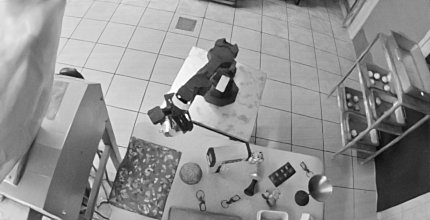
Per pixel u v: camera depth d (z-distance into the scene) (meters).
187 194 1.082
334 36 2.990
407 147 1.788
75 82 0.699
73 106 0.663
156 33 2.470
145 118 2.023
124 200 1.011
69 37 2.279
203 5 2.796
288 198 1.147
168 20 2.587
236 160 1.025
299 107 2.342
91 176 1.623
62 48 2.202
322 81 2.560
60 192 0.618
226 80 1.362
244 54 2.530
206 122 1.373
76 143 0.696
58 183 0.601
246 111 1.449
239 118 1.419
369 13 2.641
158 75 2.236
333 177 2.058
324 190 1.043
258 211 1.097
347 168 2.124
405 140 1.829
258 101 1.495
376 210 1.960
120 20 2.485
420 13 1.771
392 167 1.918
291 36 2.806
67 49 2.206
